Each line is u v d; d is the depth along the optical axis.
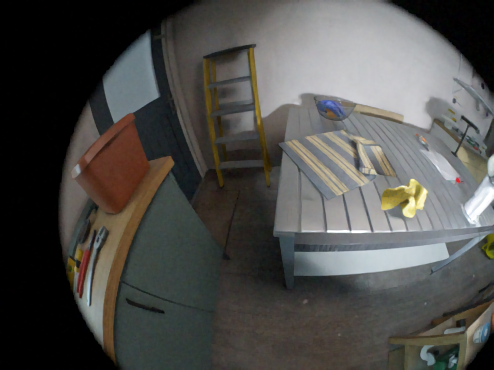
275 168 1.787
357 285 1.035
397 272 1.064
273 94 1.128
